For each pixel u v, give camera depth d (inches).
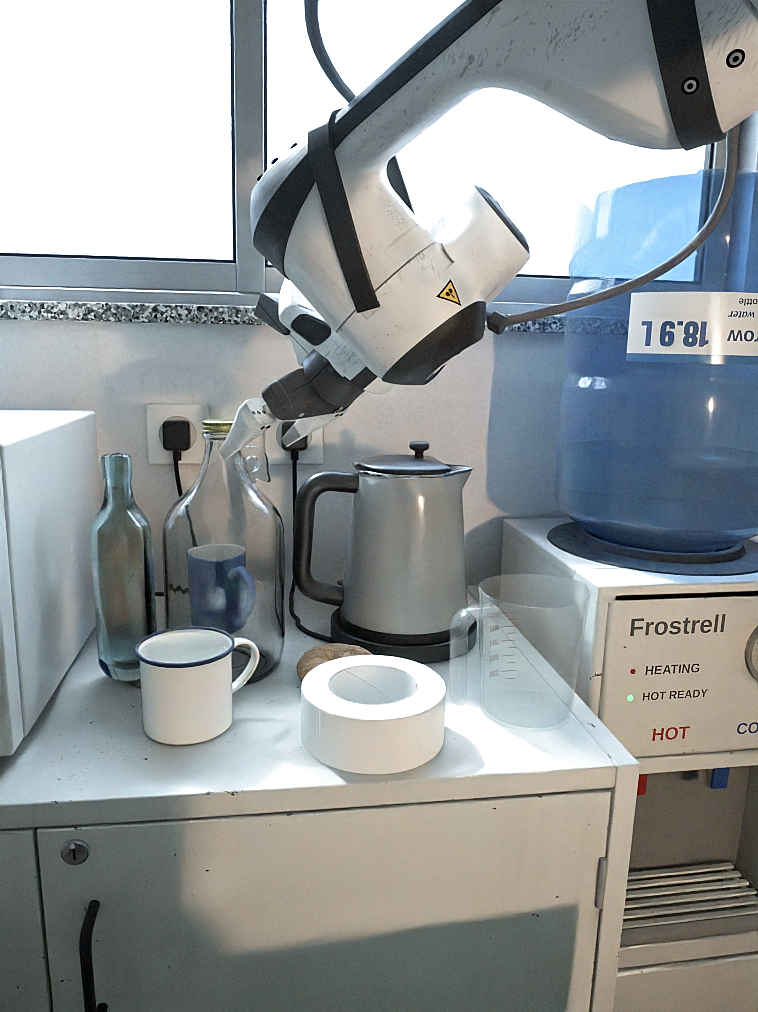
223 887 23.08
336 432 40.76
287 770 23.70
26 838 21.80
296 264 19.21
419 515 31.73
